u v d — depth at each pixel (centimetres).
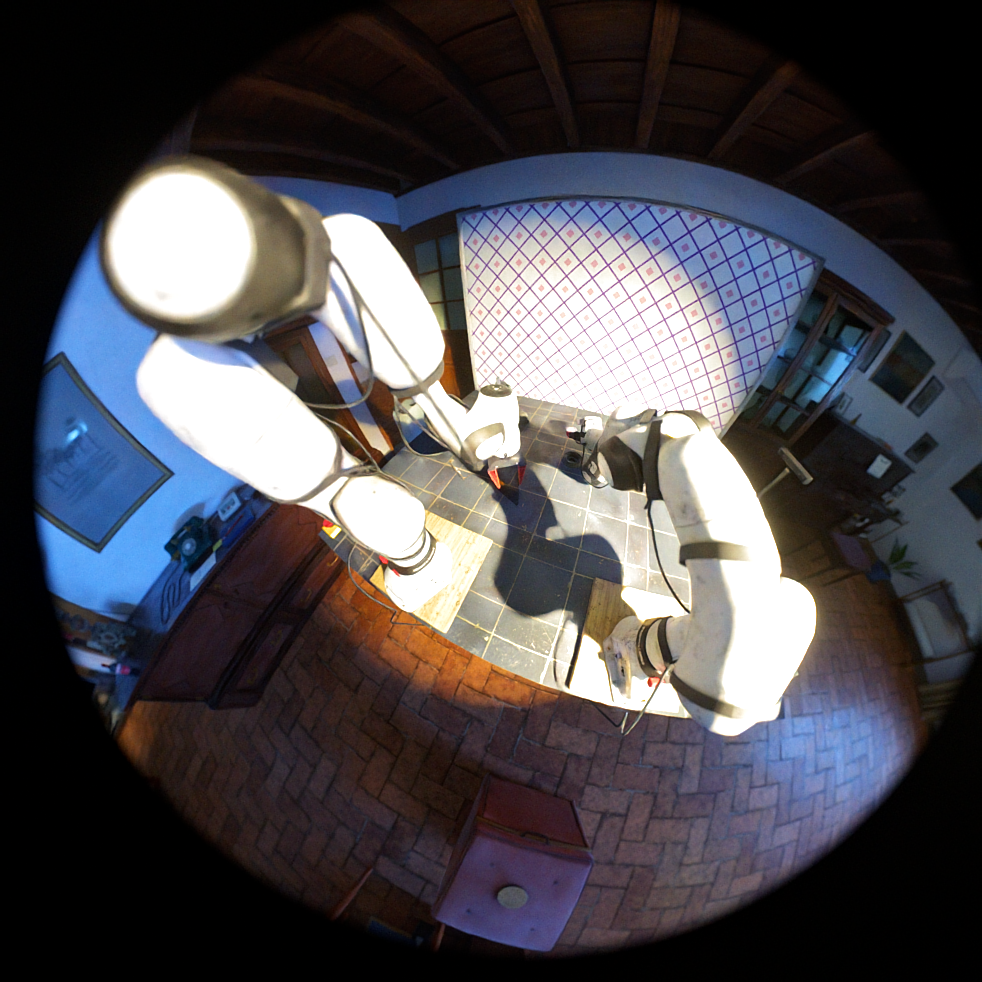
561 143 47.8
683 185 46.9
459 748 53.0
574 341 93.3
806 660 51.3
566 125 34.0
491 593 49.0
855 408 61.7
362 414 150.6
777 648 8.7
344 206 61.9
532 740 57.5
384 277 11.7
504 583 51.0
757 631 10.3
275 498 14.2
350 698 60.4
